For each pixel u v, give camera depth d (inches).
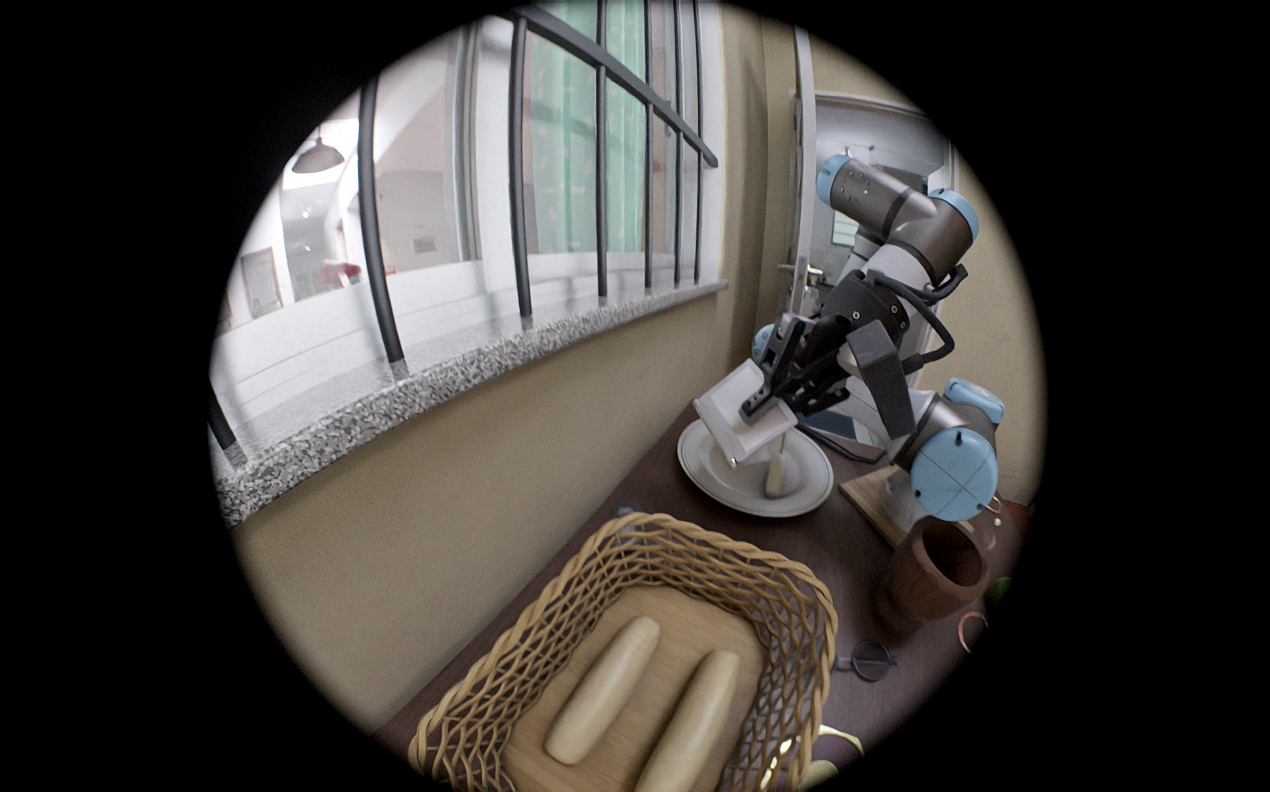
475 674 5.00
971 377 38.71
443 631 7.86
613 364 14.11
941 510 6.74
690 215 24.33
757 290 57.28
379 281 4.96
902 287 5.43
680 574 10.13
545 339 8.19
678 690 6.93
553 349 8.61
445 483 7.46
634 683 6.41
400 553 6.29
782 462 15.57
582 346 11.65
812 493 13.87
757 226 43.44
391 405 4.73
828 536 12.17
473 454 8.21
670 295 15.03
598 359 12.89
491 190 7.89
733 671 6.28
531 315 9.54
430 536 7.19
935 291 5.88
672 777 3.70
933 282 5.95
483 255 8.67
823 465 15.73
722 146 20.16
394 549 6.11
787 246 52.00
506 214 8.80
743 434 10.53
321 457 3.56
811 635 6.35
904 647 6.39
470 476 8.26
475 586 9.13
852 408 10.56
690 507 14.66
